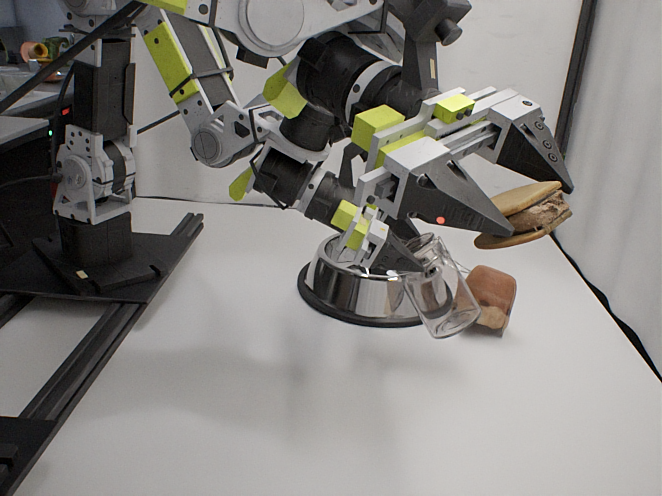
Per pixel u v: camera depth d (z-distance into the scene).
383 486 0.551
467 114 0.410
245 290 0.893
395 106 0.422
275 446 0.591
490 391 0.697
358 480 0.556
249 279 0.928
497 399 0.684
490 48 1.109
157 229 1.093
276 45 0.407
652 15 0.846
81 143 0.761
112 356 0.715
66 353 0.715
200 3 0.387
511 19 1.088
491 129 0.444
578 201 1.072
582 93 1.100
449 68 1.117
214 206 1.227
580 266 1.041
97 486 0.530
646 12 0.863
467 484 0.560
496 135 0.443
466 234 1.168
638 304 0.843
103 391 0.653
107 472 0.546
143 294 0.788
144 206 1.201
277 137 0.643
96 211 0.824
